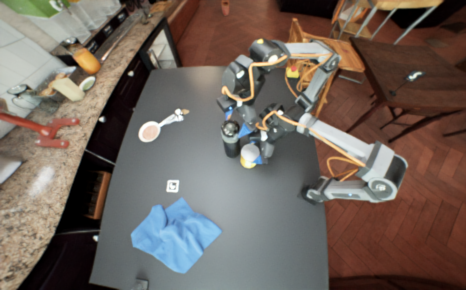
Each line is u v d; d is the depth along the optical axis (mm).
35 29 744
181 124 816
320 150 1559
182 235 572
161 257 546
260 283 519
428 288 906
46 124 683
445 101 895
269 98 873
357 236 1201
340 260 1130
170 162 731
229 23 2681
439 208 1246
